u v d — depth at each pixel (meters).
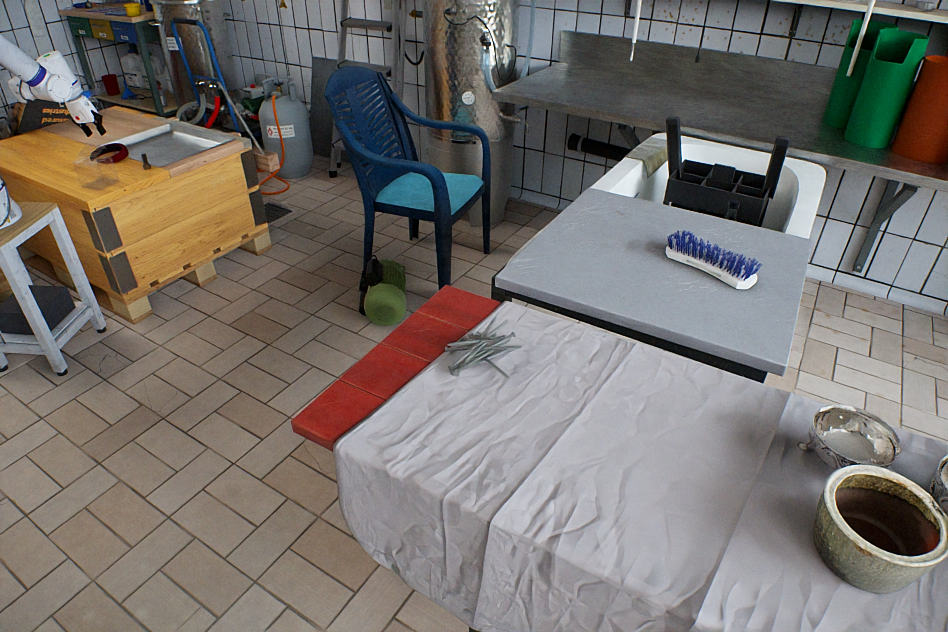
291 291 2.721
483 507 0.852
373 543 1.057
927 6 2.084
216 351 2.361
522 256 1.394
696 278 1.324
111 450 1.929
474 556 0.905
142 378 2.223
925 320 2.585
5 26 4.034
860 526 0.820
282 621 1.480
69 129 2.860
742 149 2.102
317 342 2.416
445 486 0.882
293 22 3.850
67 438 1.969
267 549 1.647
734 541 0.811
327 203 3.491
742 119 2.303
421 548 0.979
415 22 3.381
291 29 3.889
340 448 0.945
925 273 2.619
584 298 1.253
